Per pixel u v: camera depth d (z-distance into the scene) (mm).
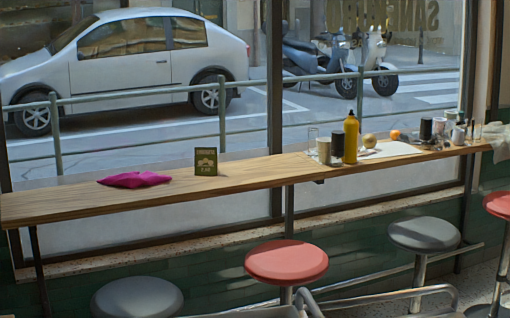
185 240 2977
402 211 3361
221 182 2484
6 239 2477
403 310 3305
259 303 2931
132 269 2769
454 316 1612
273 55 2888
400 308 3328
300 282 2238
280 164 2707
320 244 3181
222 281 2993
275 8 2822
